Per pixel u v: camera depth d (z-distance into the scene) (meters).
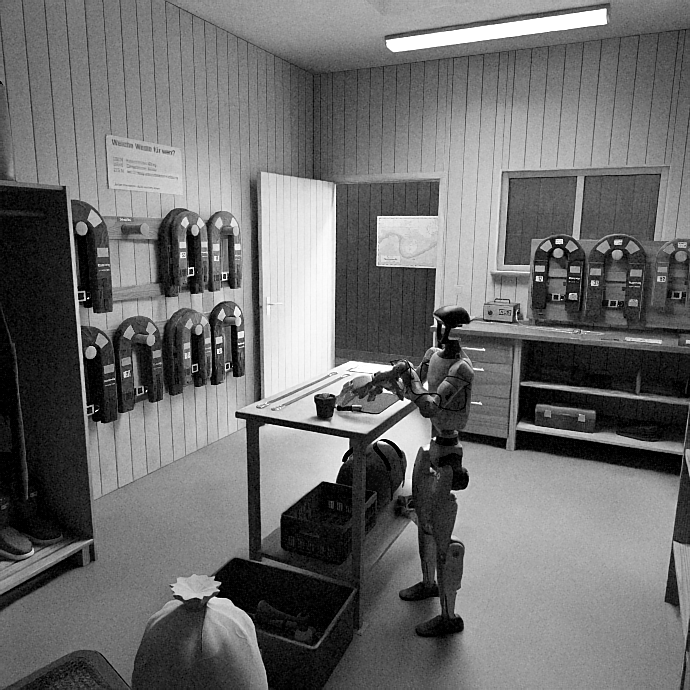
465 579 2.728
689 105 4.059
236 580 2.508
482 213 4.805
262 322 4.689
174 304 3.933
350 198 7.159
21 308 2.767
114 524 3.199
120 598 2.556
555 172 4.550
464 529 3.191
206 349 4.031
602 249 4.188
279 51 4.597
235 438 4.553
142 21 3.465
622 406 4.578
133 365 3.656
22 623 2.386
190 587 1.798
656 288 4.083
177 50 3.740
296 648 1.986
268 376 4.817
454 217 4.913
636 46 4.139
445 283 5.042
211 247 4.084
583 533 3.164
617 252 4.130
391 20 3.899
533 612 2.496
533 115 4.510
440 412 2.252
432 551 2.539
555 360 4.744
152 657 1.697
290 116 4.987
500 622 2.428
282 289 4.851
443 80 4.765
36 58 2.894
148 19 3.504
